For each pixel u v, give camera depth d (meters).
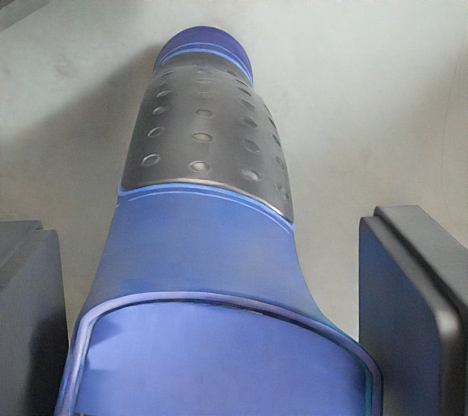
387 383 0.084
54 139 0.239
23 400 0.079
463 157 0.249
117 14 0.229
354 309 0.263
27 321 0.082
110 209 0.247
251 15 0.232
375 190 0.251
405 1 0.233
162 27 0.231
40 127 0.238
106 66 0.234
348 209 0.252
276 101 0.240
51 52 0.231
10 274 0.078
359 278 0.099
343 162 0.247
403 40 0.237
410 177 0.250
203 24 0.232
